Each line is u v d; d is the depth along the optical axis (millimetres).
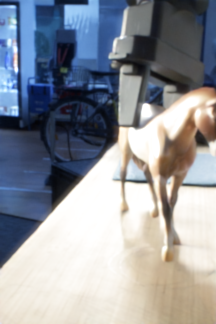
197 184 675
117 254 437
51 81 6400
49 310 339
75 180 2466
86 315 334
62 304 347
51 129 3796
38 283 378
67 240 466
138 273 400
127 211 557
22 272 396
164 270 406
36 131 6356
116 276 393
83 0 6529
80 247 450
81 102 4308
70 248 447
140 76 458
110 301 353
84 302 351
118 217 536
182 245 461
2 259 1425
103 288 373
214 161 791
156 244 462
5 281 380
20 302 349
